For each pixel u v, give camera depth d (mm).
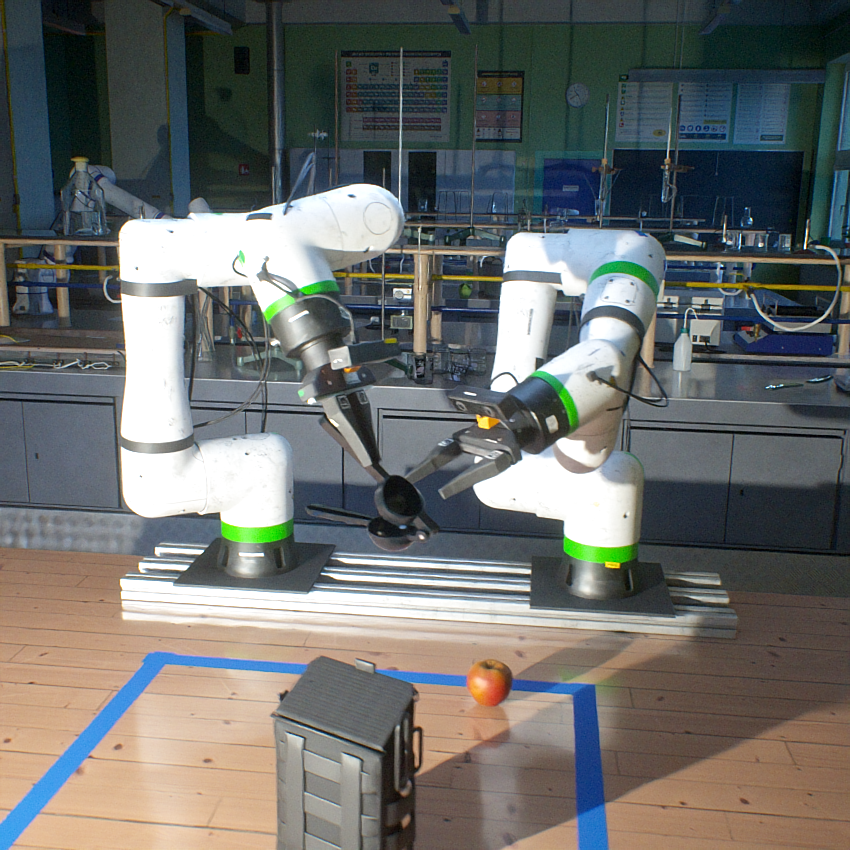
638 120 12706
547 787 1299
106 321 5270
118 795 1266
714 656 1674
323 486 3819
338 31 12934
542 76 12739
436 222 7182
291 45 13049
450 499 3766
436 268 4747
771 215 12741
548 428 1387
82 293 6969
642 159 12789
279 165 13142
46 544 4027
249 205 13591
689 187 12792
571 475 1768
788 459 3570
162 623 1764
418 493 1335
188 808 1242
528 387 1403
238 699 1508
